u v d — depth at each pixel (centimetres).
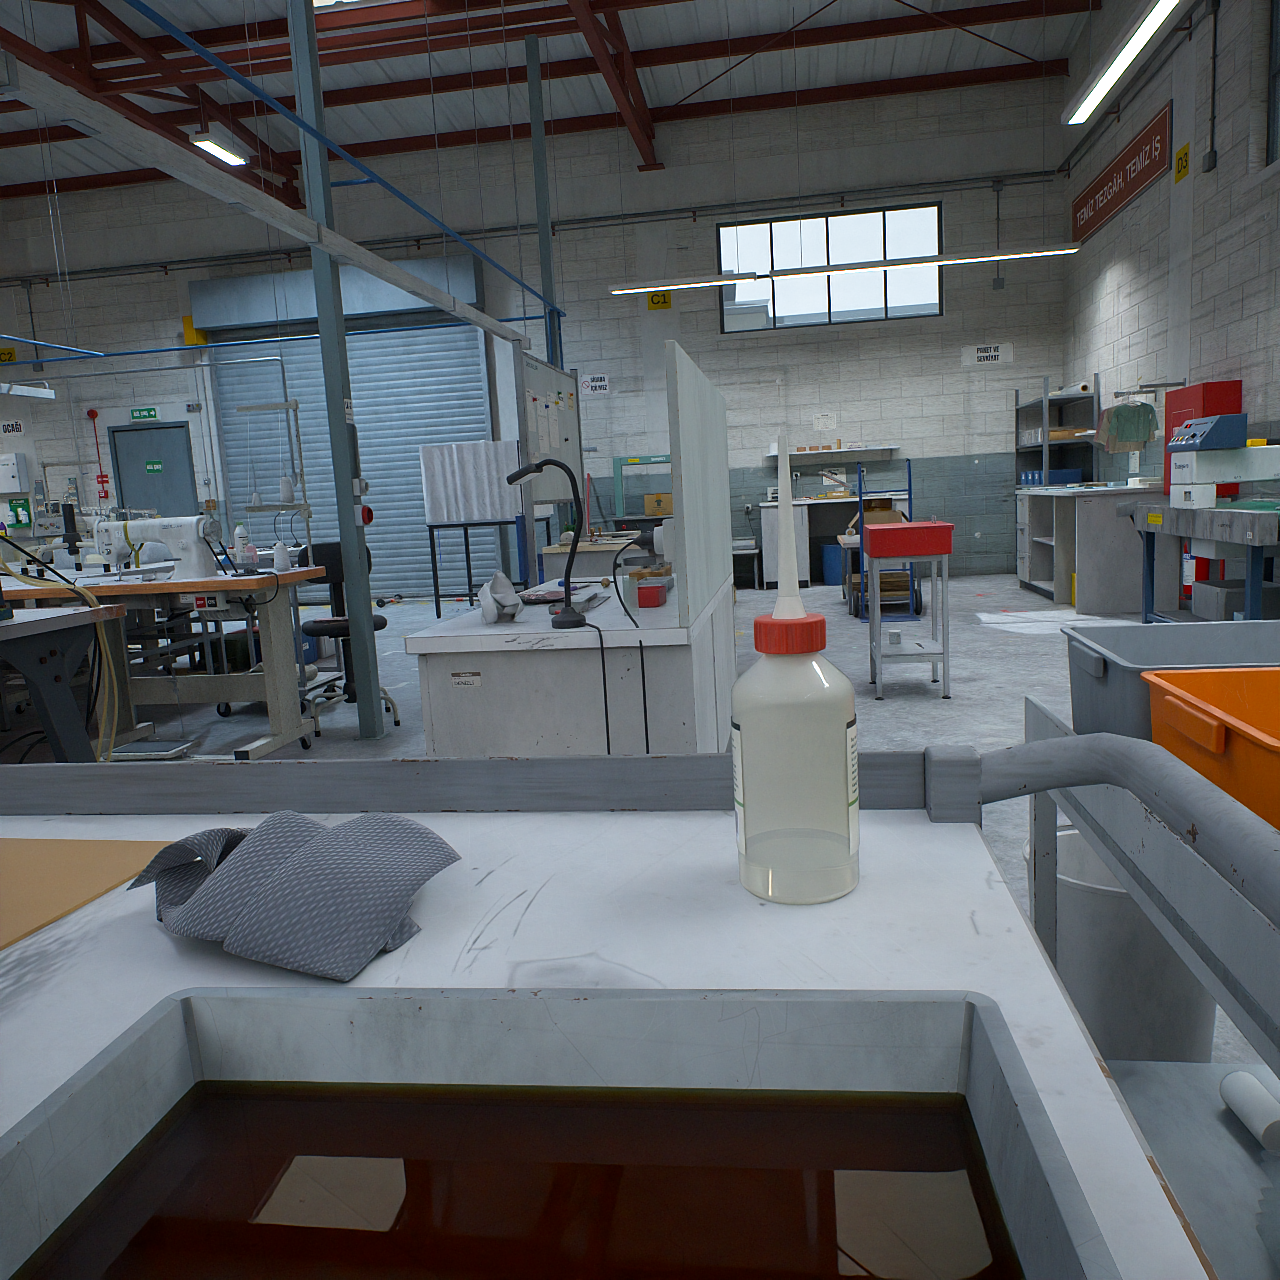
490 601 177.7
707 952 32.8
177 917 34.6
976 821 43.6
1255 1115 121.3
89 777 52.0
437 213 1024.7
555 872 40.6
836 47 871.1
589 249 1007.7
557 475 555.5
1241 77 562.6
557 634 166.7
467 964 32.9
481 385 1042.4
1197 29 620.0
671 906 36.6
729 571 256.8
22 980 33.6
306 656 663.1
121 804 52.0
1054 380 960.3
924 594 859.2
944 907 35.2
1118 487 728.4
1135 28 402.9
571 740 170.8
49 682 276.7
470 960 33.2
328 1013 25.1
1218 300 602.8
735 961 32.1
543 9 680.3
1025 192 939.1
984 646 582.3
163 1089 24.2
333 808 50.2
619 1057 24.2
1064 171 914.4
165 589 374.0
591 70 872.1
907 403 984.0
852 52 880.1
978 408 974.6
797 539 959.2
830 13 820.2
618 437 1032.5
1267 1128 119.0
